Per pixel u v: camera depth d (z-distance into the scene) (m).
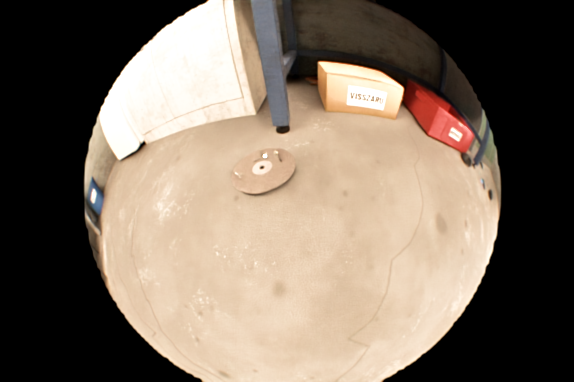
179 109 0.462
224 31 0.208
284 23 0.435
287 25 0.412
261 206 0.332
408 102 0.520
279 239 0.293
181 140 0.519
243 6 0.141
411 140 0.417
